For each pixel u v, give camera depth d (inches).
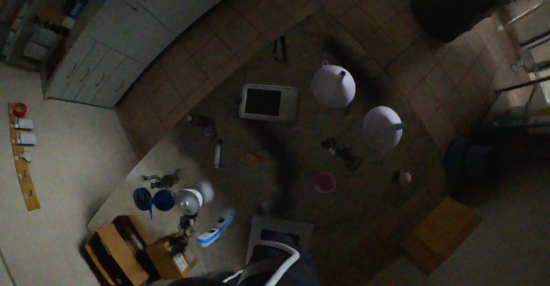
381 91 23.24
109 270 25.85
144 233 28.08
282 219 24.79
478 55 48.51
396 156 22.74
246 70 25.99
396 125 18.77
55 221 24.86
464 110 50.27
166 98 66.89
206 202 26.40
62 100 43.24
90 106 55.15
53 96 39.00
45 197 25.44
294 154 24.80
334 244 23.63
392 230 53.98
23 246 15.41
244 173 25.68
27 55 30.47
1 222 13.37
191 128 26.97
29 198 21.29
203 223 26.42
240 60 63.03
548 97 33.14
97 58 43.95
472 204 40.38
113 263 27.72
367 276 53.58
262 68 25.67
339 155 23.95
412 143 22.39
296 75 24.99
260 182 25.34
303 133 24.70
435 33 50.05
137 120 68.82
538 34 26.38
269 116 24.34
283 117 24.09
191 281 4.19
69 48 33.68
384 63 55.89
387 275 47.68
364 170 23.39
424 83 53.41
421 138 22.17
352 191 23.55
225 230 25.90
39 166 27.35
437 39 51.82
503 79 45.67
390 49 55.53
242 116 24.84
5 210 15.20
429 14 46.17
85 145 44.86
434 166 21.69
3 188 16.55
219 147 25.65
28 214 19.72
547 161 18.94
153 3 43.61
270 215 25.04
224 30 64.27
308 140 24.58
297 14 60.55
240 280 5.54
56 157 33.24
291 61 25.12
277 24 61.49
